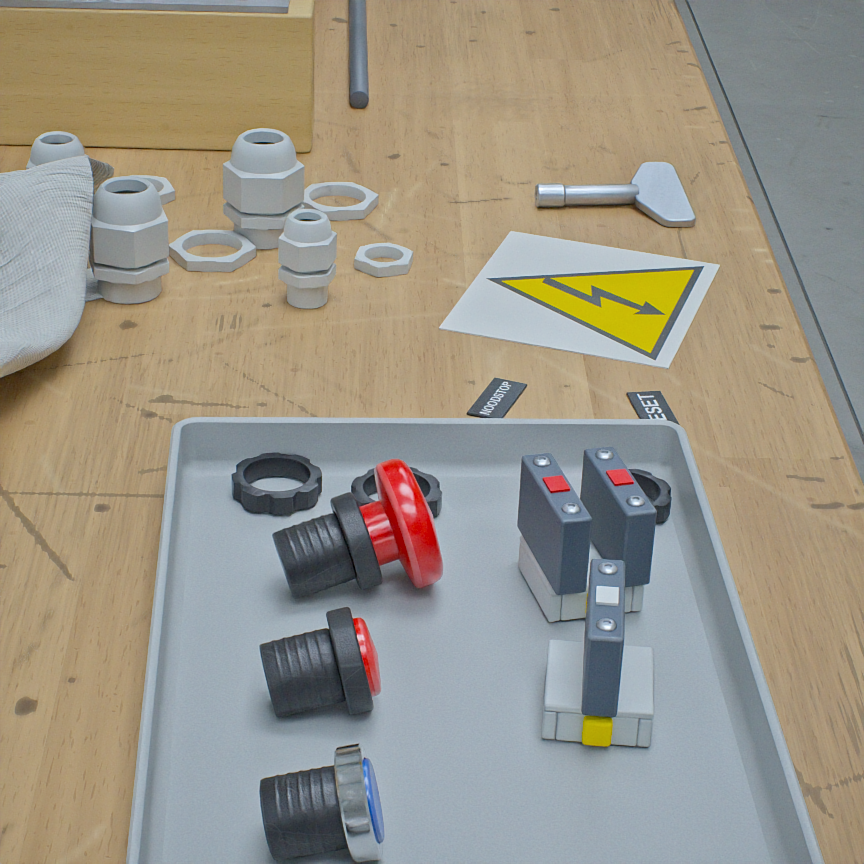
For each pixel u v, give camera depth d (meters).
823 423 0.763
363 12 1.130
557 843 0.551
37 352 0.742
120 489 0.706
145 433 0.740
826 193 3.328
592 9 1.176
